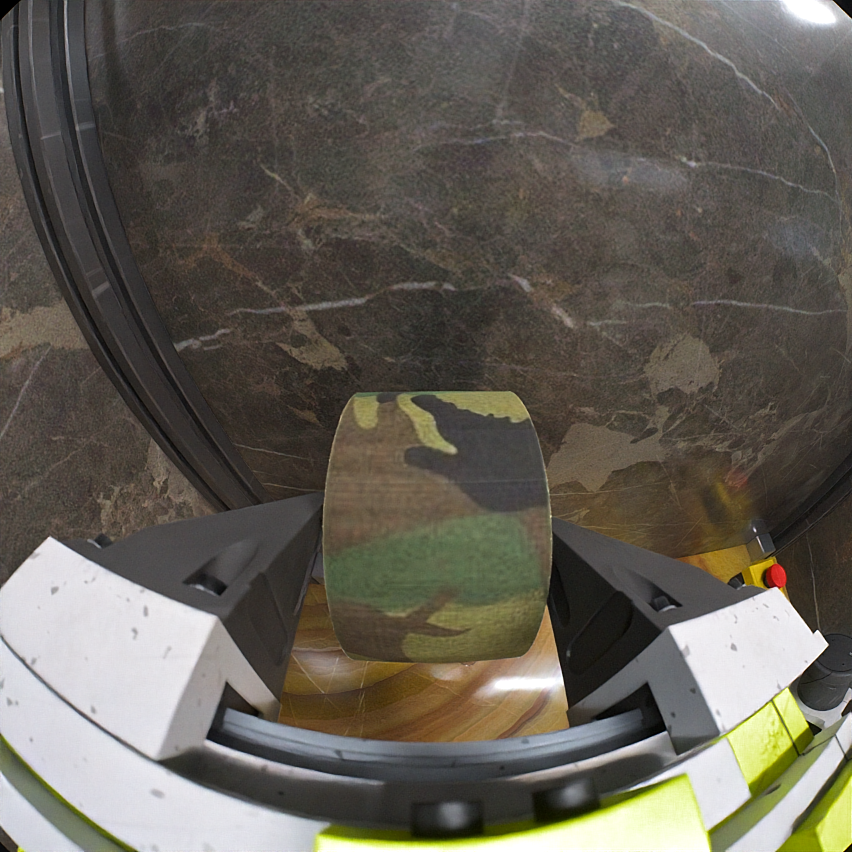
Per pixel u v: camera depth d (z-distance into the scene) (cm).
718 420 17.4
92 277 9.4
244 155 9.1
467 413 9.4
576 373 16.5
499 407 9.7
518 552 7.2
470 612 7.2
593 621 5.4
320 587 40.0
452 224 11.6
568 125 7.7
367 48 6.0
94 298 10.0
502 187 10.2
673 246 10.4
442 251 12.6
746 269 9.7
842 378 11.4
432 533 7.3
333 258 13.1
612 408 18.0
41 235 6.4
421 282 13.8
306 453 24.1
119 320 12.0
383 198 11.0
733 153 6.0
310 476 26.4
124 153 7.3
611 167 8.6
